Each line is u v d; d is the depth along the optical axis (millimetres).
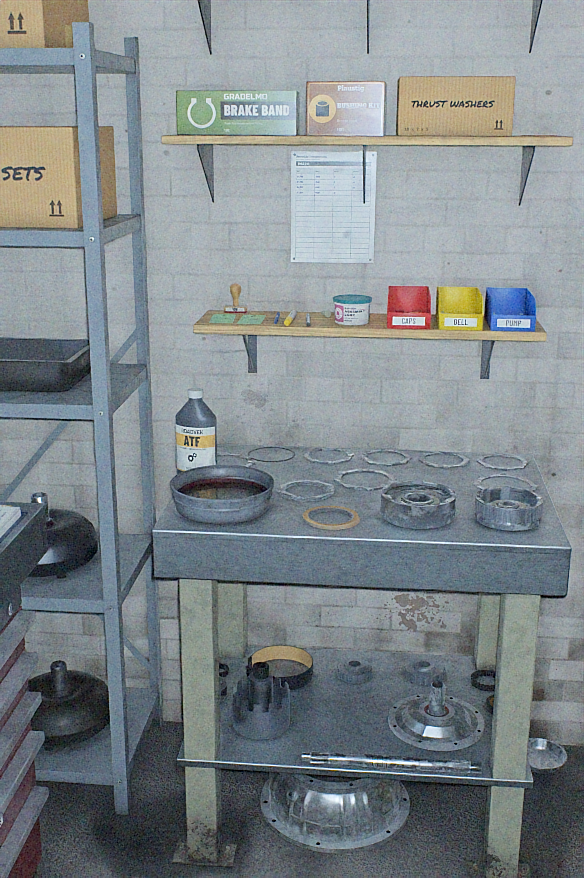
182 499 2292
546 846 2616
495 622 2815
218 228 2697
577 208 2591
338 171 2621
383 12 2502
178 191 2679
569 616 2919
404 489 2372
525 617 2264
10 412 2430
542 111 2532
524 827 2686
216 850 2532
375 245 2669
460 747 2447
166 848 2606
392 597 2958
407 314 2503
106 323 2361
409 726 2507
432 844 2622
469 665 2888
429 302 2528
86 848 2605
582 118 2527
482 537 2219
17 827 2281
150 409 2834
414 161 2597
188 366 2816
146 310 2749
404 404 2786
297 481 2530
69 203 2321
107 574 2526
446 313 2635
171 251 2728
